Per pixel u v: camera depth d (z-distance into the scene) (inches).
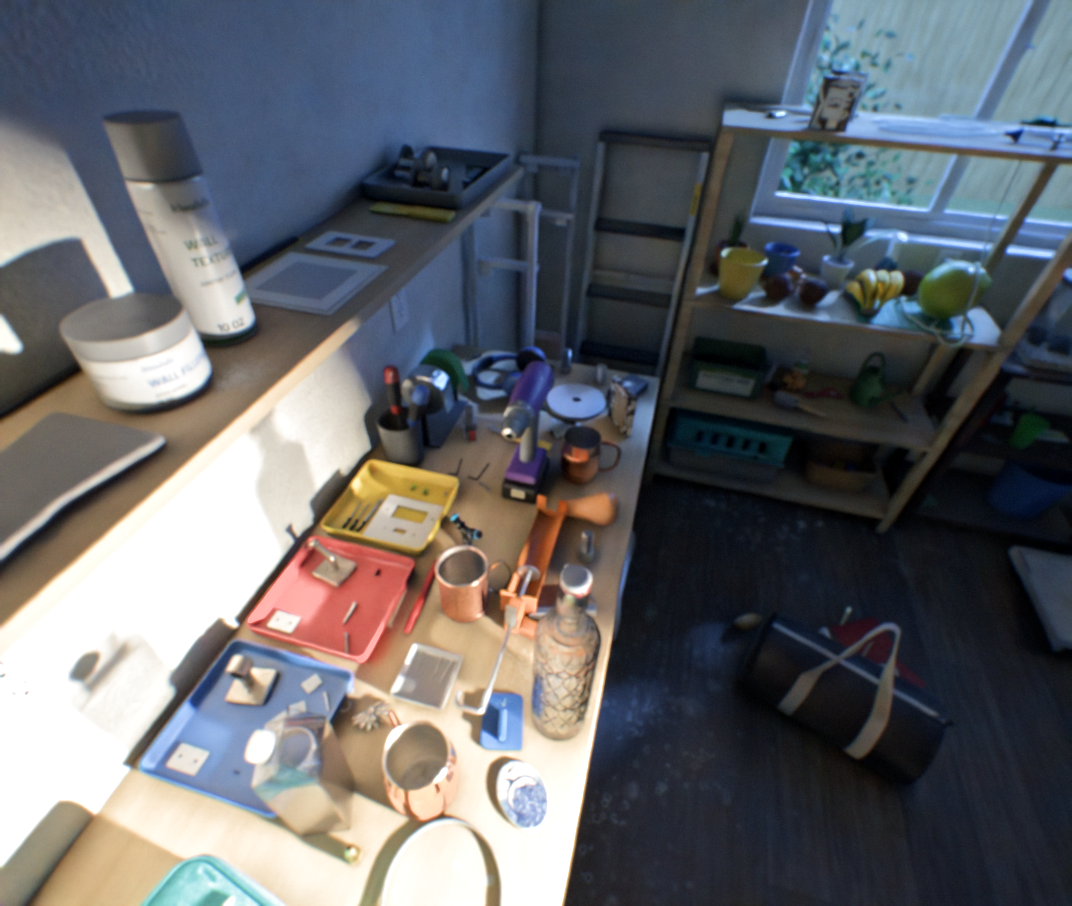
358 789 28.74
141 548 27.04
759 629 73.53
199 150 25.75
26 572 14.72
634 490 46.14
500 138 63.95
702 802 57.87
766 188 77.65
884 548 84.95
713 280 75.93
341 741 30.47
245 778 28.82
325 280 28.57
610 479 47.04
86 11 20.06
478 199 39.74
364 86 37.00
